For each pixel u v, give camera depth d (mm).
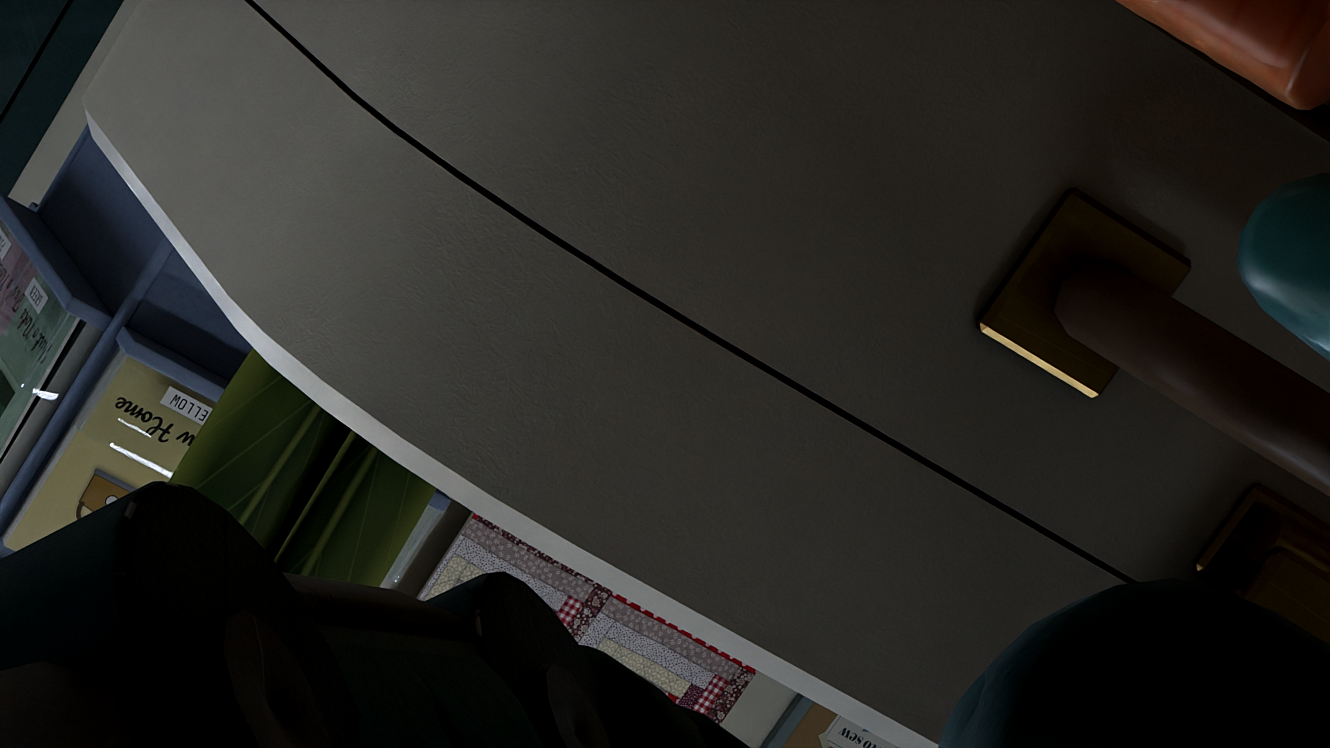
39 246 2434
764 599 496
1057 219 477
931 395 487
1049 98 472
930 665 506
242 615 116
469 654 140
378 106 498
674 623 499
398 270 486
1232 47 317
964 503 496
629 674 157
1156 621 167
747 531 491
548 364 478
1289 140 482
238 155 540
